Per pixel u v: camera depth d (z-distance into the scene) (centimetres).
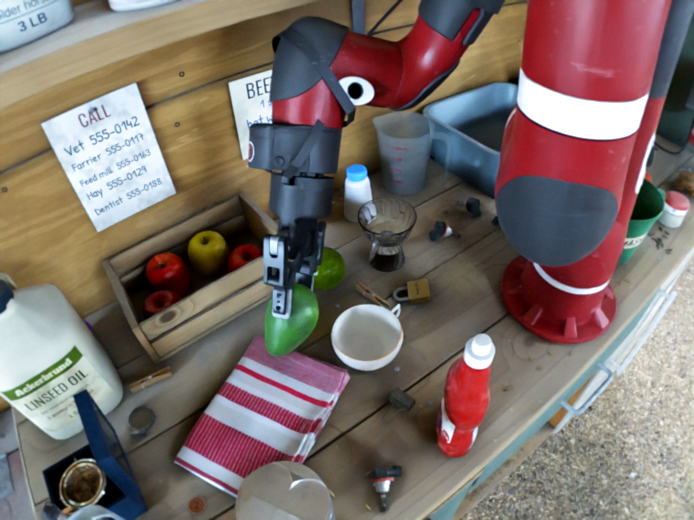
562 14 26.5
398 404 62.1
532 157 35.3
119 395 63.9
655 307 115.1
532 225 39.5
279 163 48.0
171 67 62.4
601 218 37.0
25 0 34.6
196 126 71.0
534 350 68.0
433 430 60.1
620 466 135.2
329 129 48.7
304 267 59.3
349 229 89.8
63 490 48.7
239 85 70.8
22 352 48.9
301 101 46.7
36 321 50.5
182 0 40.8
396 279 80.0
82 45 34.8
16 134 53.3
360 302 76.7
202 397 65.2
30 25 36.2
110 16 40.1
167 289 74.9
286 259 49.6
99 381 59.1
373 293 76.3
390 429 60.7
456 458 57.1
